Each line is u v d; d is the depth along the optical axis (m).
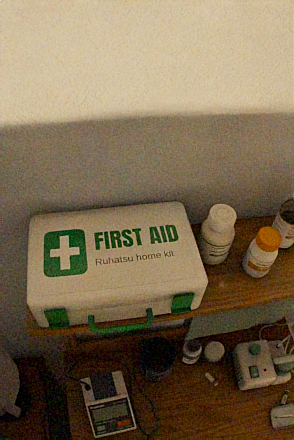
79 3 0.352
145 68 0.433
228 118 0.518
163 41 0.408
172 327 1.079
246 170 0.610
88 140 0.503
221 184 0.626
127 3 0.363
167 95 0.470
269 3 0.383
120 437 0.879
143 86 0.453
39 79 0.415
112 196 0.599
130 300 0.499
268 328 1.135
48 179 0.544
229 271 0.622
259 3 0.382
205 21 0.395
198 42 0.416
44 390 0.990
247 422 0.918
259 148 0.575
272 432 0.894
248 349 0.994
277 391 0.984
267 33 0.417
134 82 0.446
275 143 0.572
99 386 0.930
